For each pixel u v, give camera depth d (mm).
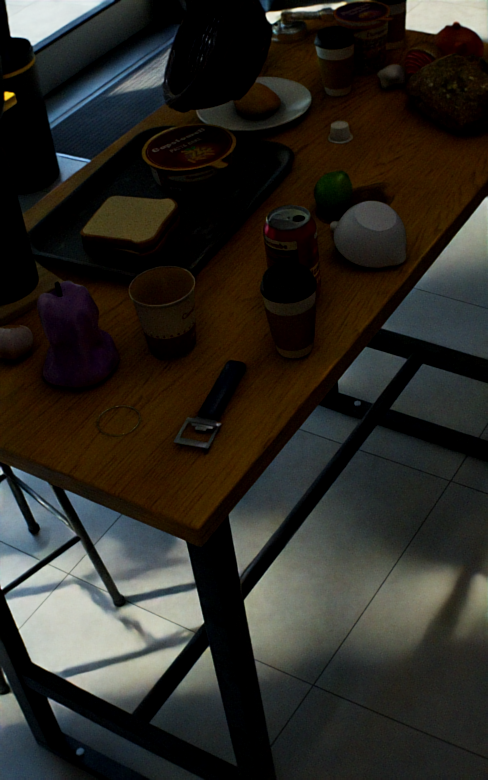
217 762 1775
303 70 1996
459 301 3006
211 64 1596
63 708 2189
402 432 2661
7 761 2107
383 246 1500
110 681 2228
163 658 2258
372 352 2889
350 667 2195
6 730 2161
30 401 1401
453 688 2131
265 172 1736
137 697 2193
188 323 1403
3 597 1851
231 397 1367
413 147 1756
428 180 1680
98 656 2277
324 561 2403
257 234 1618
